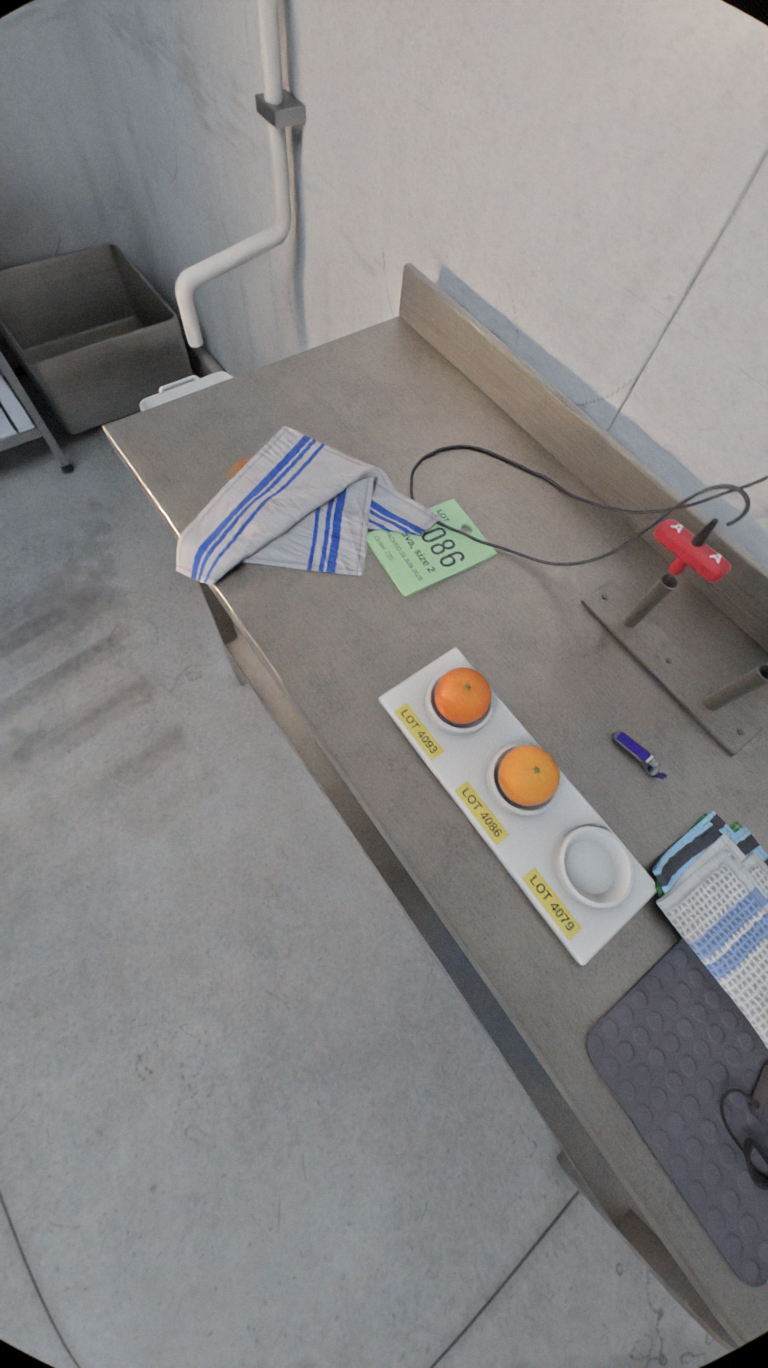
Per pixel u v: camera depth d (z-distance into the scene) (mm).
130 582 1650
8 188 1660
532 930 514
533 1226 1086
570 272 700
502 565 702
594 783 584
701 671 651
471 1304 1031
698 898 523
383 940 1283
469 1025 1223
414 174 823
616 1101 462
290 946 1260
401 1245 1058
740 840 565
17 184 1666
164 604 1627
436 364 869
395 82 770
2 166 1616
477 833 550
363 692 607
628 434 752
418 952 1278
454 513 728
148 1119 1106
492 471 775
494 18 621
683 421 680
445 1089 1168
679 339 634
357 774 566
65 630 1562
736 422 630
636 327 668
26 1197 1043
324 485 724
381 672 620
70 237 1839
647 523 723
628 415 737
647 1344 1024
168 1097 1123
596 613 675
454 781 559
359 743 581
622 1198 909
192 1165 1082
